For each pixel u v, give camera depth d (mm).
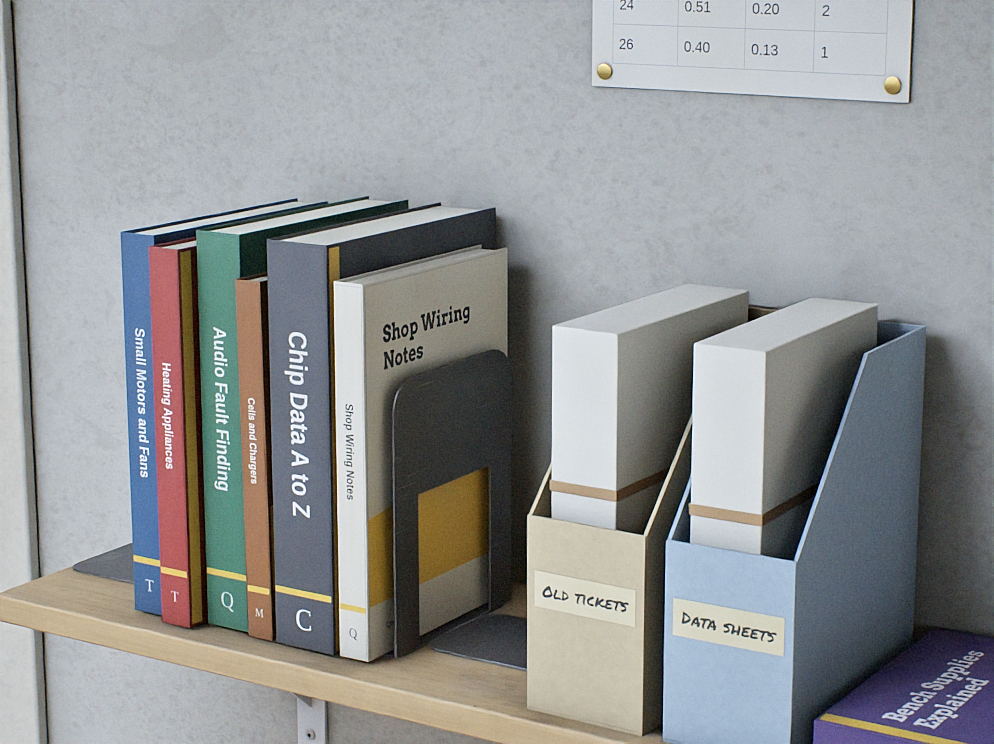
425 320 1248
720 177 1262
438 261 1277
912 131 1193
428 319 1250
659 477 1169
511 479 1382
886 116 1199
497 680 1219
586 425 1134
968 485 1213
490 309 1306
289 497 1246
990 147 1170
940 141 1185
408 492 1241
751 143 1247
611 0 1276
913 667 1158
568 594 1147
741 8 1232
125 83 1496
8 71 1542
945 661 1167
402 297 1225
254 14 1424
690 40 1253
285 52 1416
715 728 1113
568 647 1154
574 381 1134
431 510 1277
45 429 1601
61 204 1550
